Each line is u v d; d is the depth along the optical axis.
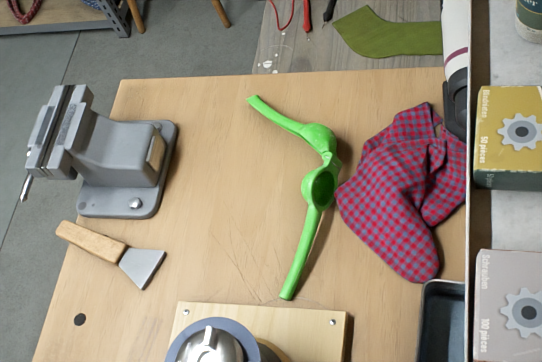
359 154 0.950
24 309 2.034
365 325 0.826
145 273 0.930
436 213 0.862
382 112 0.976
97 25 2.486
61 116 0.957
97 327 0.916
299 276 0.864
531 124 0.397
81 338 0.914
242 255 0.916
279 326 0.833
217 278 0.908
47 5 2.576
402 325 0.814
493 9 0.477
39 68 2.559
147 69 2.413
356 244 0.883
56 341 0.921
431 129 0.936
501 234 0.393
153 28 2.513
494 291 0.350
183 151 1.031
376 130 0.963
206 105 1.066
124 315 0.915
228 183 0.981
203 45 2.404
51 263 2.094
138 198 0.982
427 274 0.822
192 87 1.093
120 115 1.101
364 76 1.017
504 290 0.348
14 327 2.011
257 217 0.940
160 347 0.879
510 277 0.351
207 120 1.050
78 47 2.563
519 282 0.349
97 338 0.908
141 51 2.467
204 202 0.975
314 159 0.965
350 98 1.003
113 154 0.965
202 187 0.989
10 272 2.116
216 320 0.721
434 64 1.145
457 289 0.784
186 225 0.963
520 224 0.393
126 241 0.975
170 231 0.965
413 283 0.837
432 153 0.893
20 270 2.110
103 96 2.400
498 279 0.352
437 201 0.873
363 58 1.189
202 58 2.373
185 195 0.990
